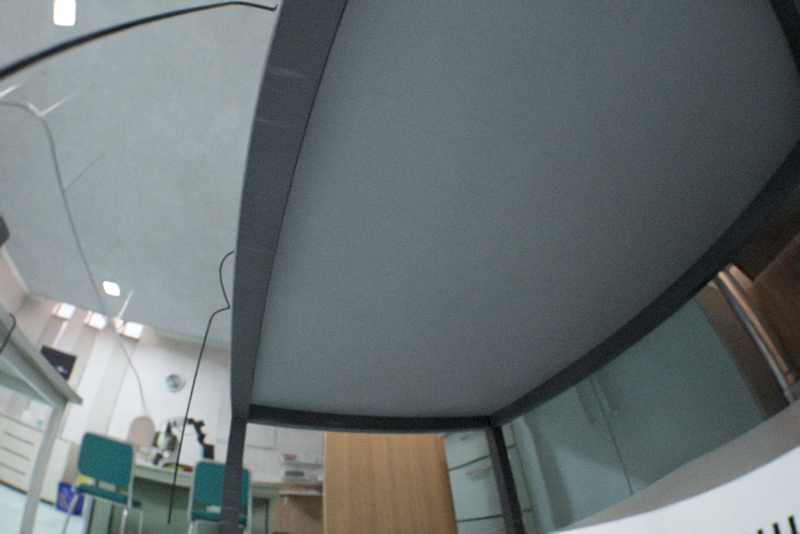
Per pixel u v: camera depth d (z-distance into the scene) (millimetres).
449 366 697
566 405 889
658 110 294
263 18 1852
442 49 257
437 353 645
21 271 3273
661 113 296
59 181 1816
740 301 733
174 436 3756
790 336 528
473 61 265
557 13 229
